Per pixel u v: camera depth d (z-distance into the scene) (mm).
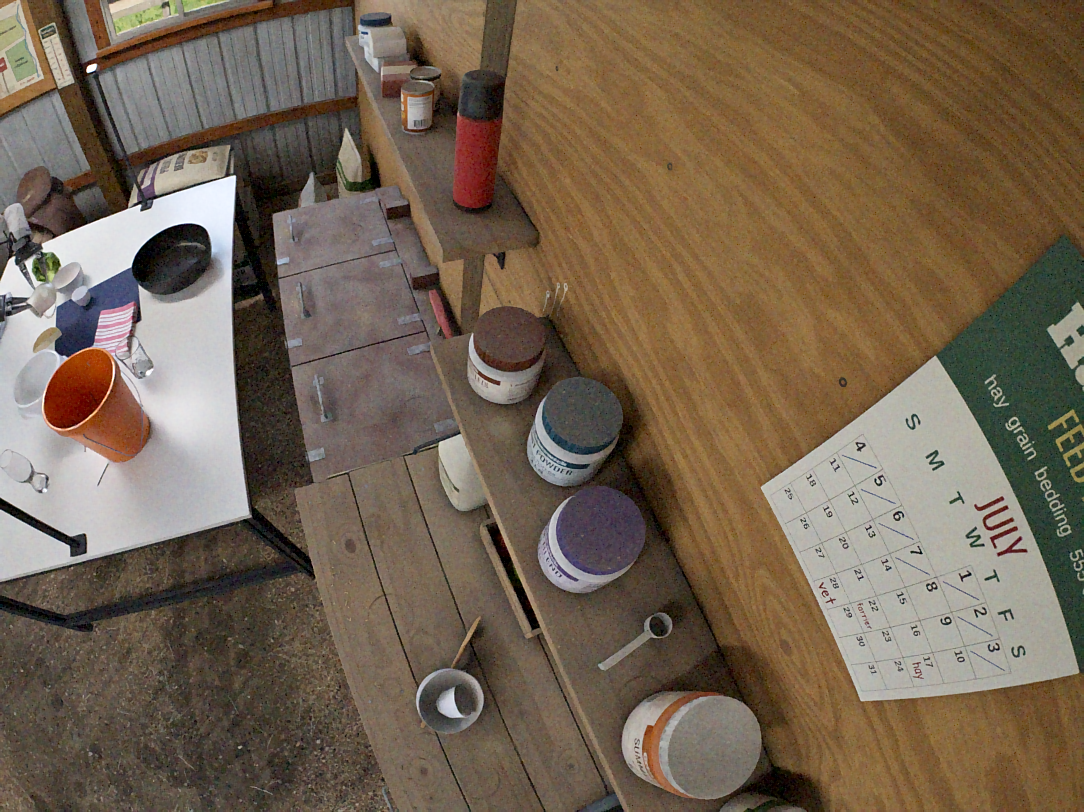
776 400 458
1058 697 180
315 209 1914
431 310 1671
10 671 1324
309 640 1775
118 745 1342
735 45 345
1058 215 160
